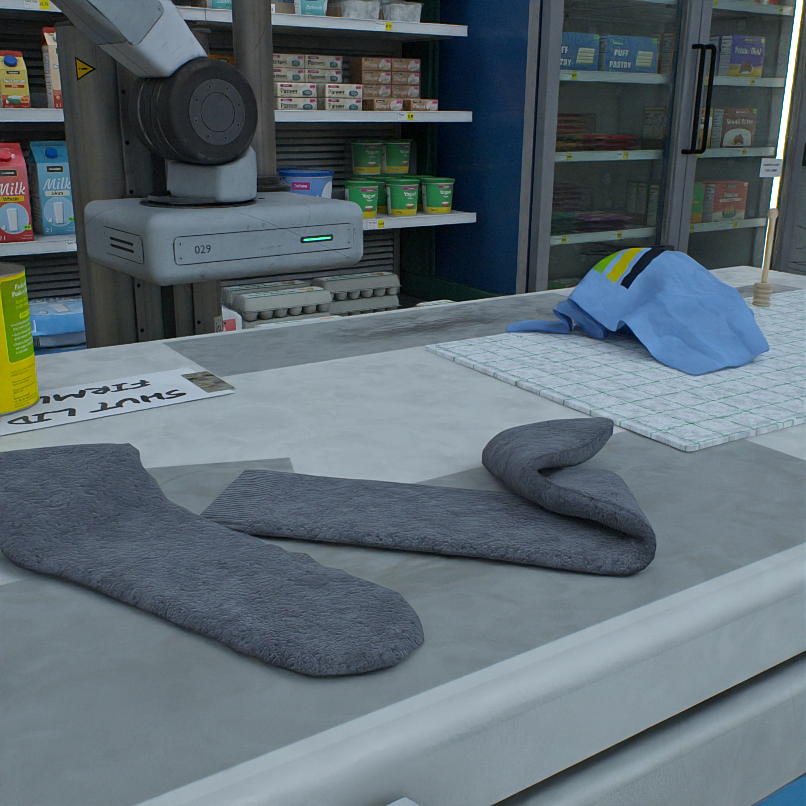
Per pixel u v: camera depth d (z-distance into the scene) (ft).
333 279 10.278
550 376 2.592
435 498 1.741
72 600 1.429
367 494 1.755
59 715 1.162
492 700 1.231
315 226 3.716
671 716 1.440
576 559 1.525
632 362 2.737
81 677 1.239
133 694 1.205
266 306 9.309
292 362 2.752
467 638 1.340
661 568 1.550
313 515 1.663
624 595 1.463
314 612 1.348
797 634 1.589
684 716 1.546
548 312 3.457
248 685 1.226
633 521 1.519
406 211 9.995
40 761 1.081
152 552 1.520
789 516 1.754
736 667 1.508
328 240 3.768
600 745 1.356
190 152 3.479
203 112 3.456
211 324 4.311
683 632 1.416
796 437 2.175
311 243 3.723
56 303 8.193
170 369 2.665
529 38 9.302
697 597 1.461
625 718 1.373
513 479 1.696
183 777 1.058
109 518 1.589
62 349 7.966
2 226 7.793
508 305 3.569
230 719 1.158
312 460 2.000
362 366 2.719
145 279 3.456
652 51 10.786
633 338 3.020
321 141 10.842
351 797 1.104
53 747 1.105
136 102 3.577
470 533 1.601
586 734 1.330
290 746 1.111
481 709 1.218
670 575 1.527
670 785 1.492
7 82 7.647
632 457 2.039
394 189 9.920
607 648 1.345
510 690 1.249
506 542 1.570
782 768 1.688
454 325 3.236
